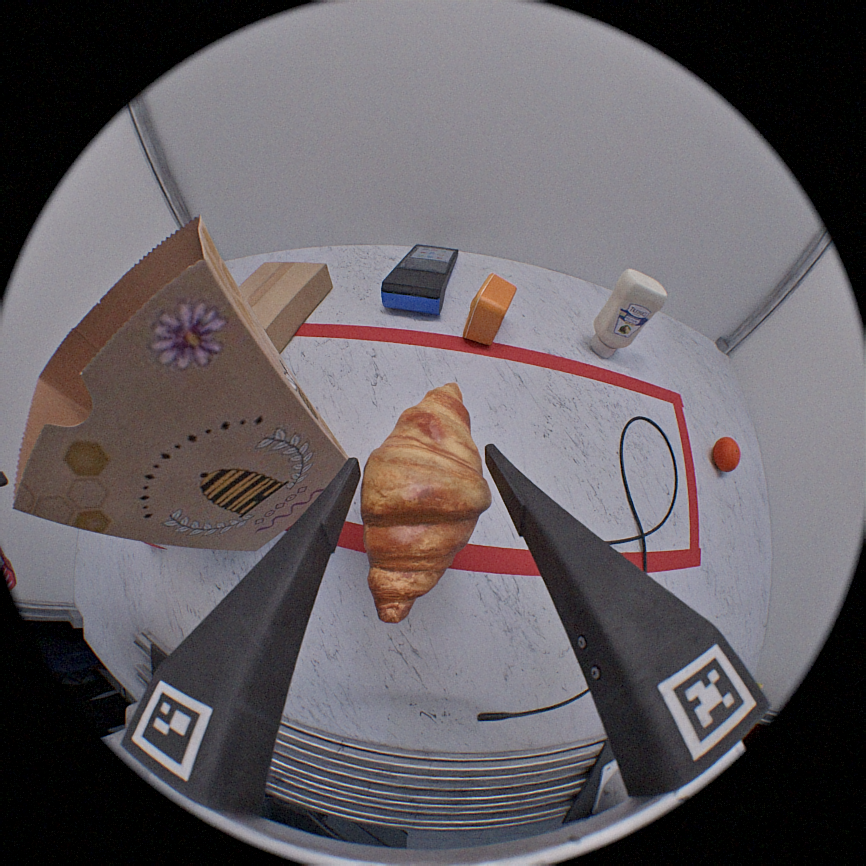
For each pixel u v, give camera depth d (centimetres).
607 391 33.5
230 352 8.3
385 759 13.5
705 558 23.4
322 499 9.0
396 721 17.5
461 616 22.8
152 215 24.1
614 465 29.2
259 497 17.6
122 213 16.5
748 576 20.7
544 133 20.6
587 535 5.8
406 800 10.4
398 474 11.0
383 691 19.1
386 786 12.0
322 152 26.8
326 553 7.7
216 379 8.6
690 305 38.1
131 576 20.0
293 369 33.4
